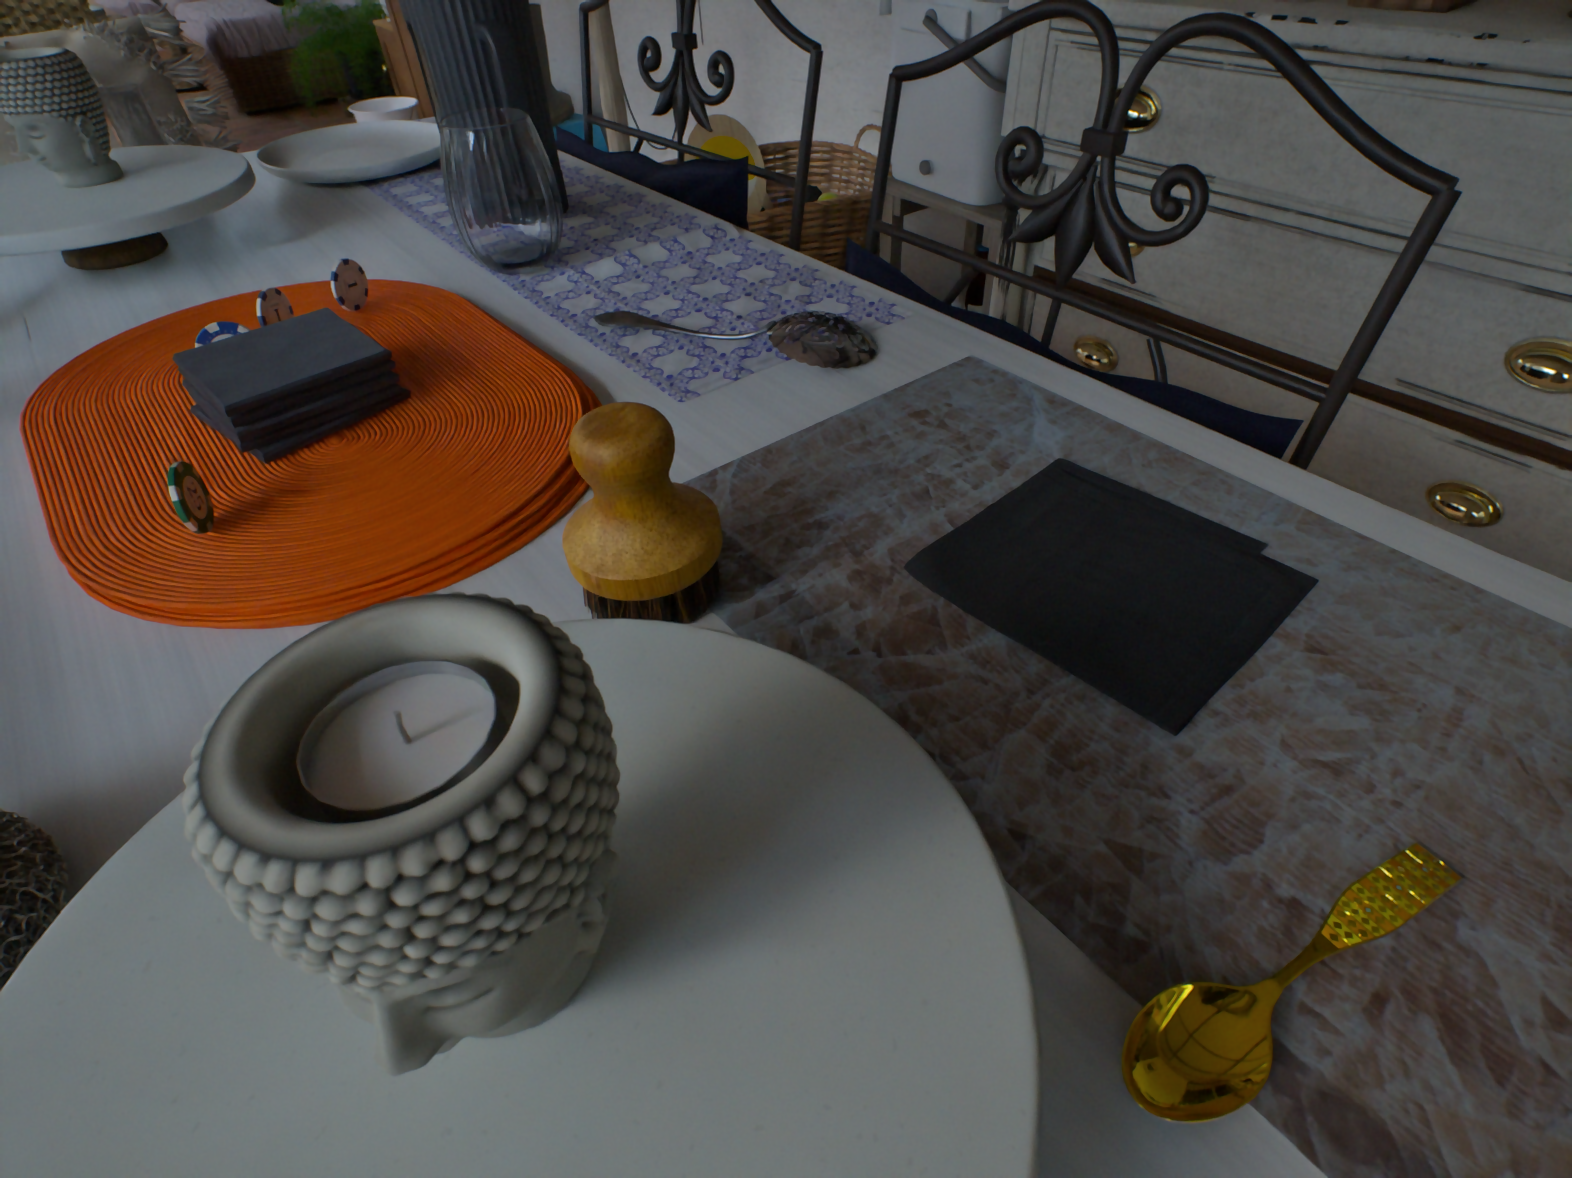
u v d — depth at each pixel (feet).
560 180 2.784
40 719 1.230
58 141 2.412
